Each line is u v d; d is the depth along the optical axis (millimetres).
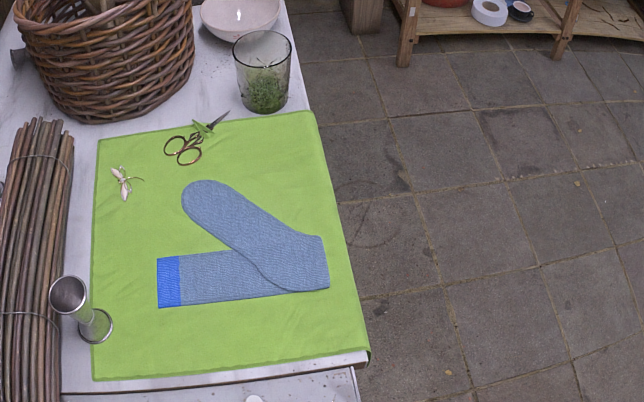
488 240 1754
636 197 1873
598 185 1900
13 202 559
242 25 869
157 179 695
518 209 1827
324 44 2287
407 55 2159
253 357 566
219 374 554
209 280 613
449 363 1513
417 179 1888
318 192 686
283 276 616
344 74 2180
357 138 1986
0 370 446
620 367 1476
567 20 2089
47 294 527
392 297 1634
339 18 2399
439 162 1934
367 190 1856
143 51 670
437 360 1519
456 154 1958
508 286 1657
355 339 579
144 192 683
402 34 2067
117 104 718
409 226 1778
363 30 2314
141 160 713
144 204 673
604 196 1870
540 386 1462
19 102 780
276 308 599
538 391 1453
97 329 556
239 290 607
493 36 2377
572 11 2043
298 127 748
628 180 1920
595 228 1787
